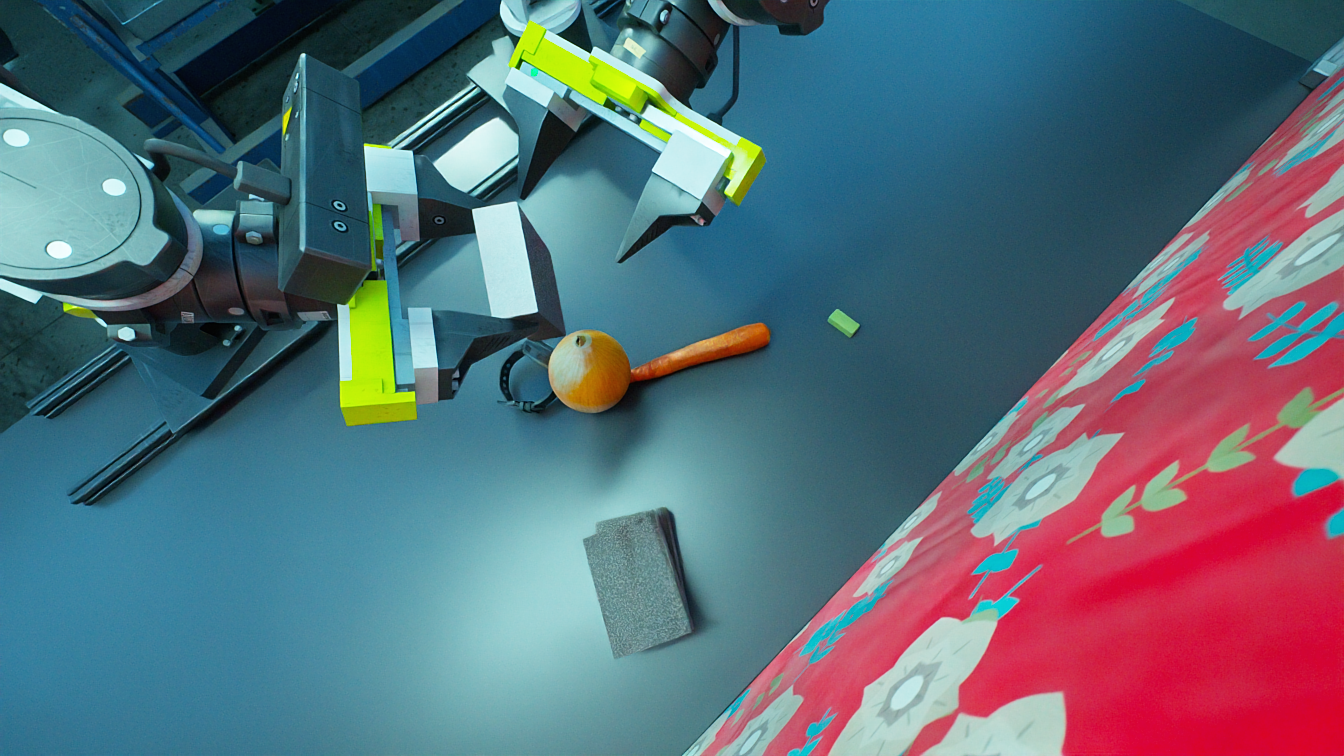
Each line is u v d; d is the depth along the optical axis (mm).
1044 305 540
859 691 246
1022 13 673
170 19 1363
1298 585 107
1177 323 308
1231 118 592
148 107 1797
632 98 309
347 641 497
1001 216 579
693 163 311
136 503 566
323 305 276
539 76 350
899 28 685
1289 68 606
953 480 456
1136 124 601
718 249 600
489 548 513
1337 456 126
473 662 480
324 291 222
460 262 629
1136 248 551
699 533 498
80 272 184
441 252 637
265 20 1855
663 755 441
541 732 456
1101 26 653
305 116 231
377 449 559
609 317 585
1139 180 577
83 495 554
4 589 548
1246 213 386
